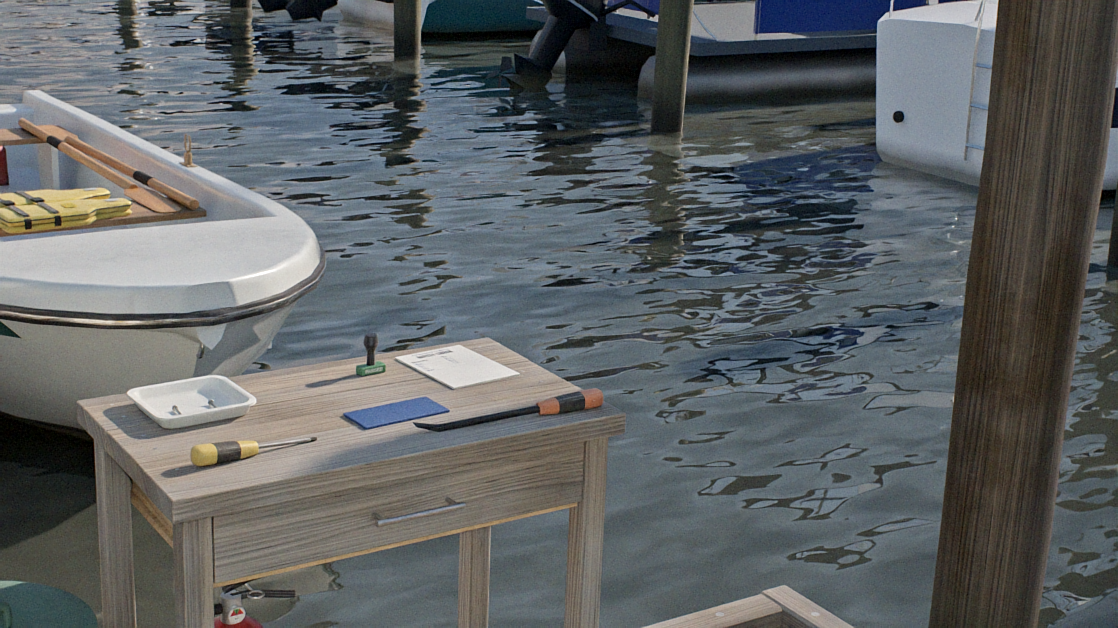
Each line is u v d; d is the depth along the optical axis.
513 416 2.581
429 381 2.750
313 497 2.376
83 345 4.655
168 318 4.464
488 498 2.556
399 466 2.420
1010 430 3.309
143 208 6.161
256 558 2.351
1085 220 3.198
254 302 4.609
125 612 2.672
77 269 4.635
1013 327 3.245
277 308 4.692
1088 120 3.122
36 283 4.503
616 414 2.631
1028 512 3.366
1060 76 3.090
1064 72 3.086
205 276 4.558
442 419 2.575
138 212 6.095
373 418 2.553
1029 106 3.126
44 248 4.926
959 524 3.429
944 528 3.492
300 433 2.492
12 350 4.751
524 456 2.573
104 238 5.078
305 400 2.635
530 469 2.587
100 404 2.578
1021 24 3.109
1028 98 3.124
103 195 6.159
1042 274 3.201
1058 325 3.247
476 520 2.554
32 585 2.579
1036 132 3.130
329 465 2.372
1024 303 3.225
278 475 2.328
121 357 4.673
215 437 2.462
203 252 4.874
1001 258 3.228
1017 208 3.184
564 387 2.750
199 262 4.731
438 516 2.511
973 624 3.449
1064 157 3.130
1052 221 3.168
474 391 2.711
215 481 2.297
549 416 2.608
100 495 2.613
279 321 5.134
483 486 2.544
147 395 2.589
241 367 5.119
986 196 3.249
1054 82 3.095
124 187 6.447
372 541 2.455
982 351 3.303
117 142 7.187
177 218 6.124
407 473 2.432
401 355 2.879
